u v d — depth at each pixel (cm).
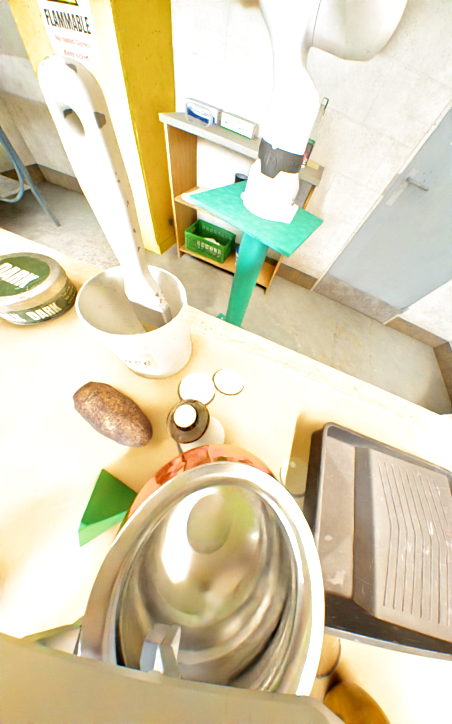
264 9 24.4
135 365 17.7
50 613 11.8
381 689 13.3
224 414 22.0
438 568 16.7
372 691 13.2
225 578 14.4
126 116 84.8
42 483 15.1
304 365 28.8
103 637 6.9
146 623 11.1
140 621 11.0
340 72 77.7
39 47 69.5
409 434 27.0
